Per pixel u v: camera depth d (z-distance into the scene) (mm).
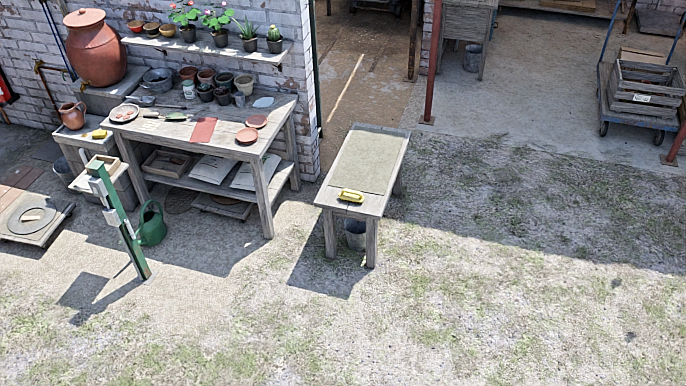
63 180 4031
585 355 3060
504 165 4291
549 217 3865
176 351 3131
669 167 4230
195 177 3759
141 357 3121
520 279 3468
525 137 4545
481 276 3472
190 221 3917
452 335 3186
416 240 3737
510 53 5578
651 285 3403
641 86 4116
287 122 3678
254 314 3325
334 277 3520
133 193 3967
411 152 4433
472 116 4779
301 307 3330
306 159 4035
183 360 3103
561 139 4516
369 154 3536
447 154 4405
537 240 3710
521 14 6237
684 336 3130
